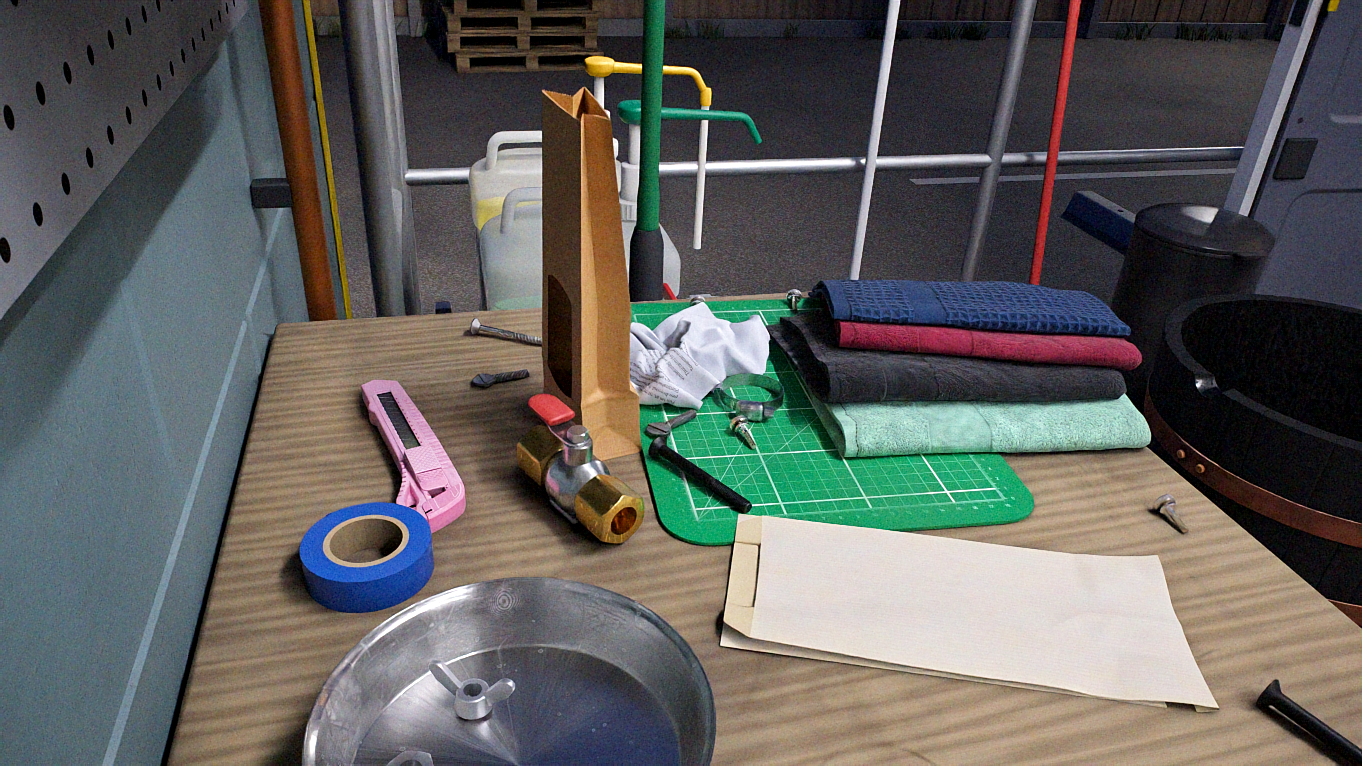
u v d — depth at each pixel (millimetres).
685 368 627
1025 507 554
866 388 600
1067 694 436
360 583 451
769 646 452
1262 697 428
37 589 294
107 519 358
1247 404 1513
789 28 9742
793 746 404
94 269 366
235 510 523
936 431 591
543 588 424
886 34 1980
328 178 1190
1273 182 2299
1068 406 626
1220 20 10941
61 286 333
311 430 594
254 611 458
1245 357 1935
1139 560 511
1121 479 589
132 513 386
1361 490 1440
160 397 435
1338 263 2465
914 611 470
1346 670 457
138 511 393
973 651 450
